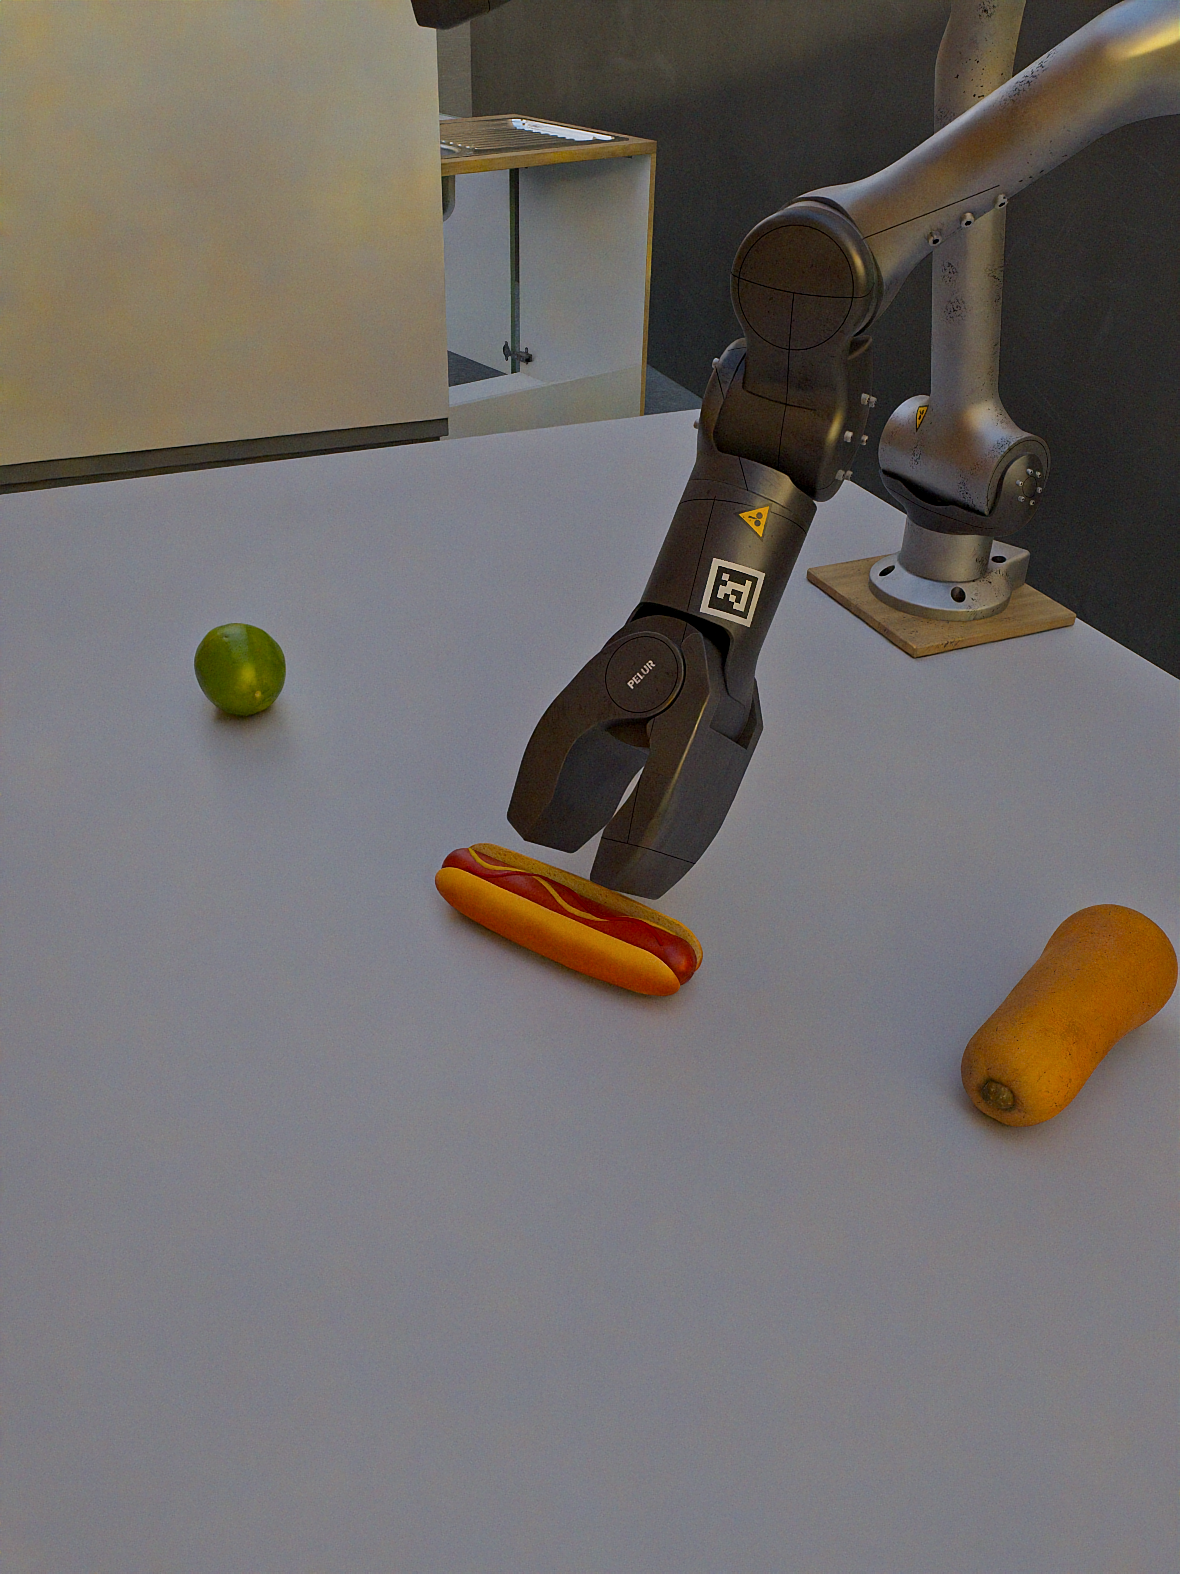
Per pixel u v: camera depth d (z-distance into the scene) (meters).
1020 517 0.933
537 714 0.875
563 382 3.536
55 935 0.680
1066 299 2.842
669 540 0.654
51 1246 0.524
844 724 0.873
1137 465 2.754
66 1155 0.561
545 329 3.958
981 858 0.752
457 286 4.197
